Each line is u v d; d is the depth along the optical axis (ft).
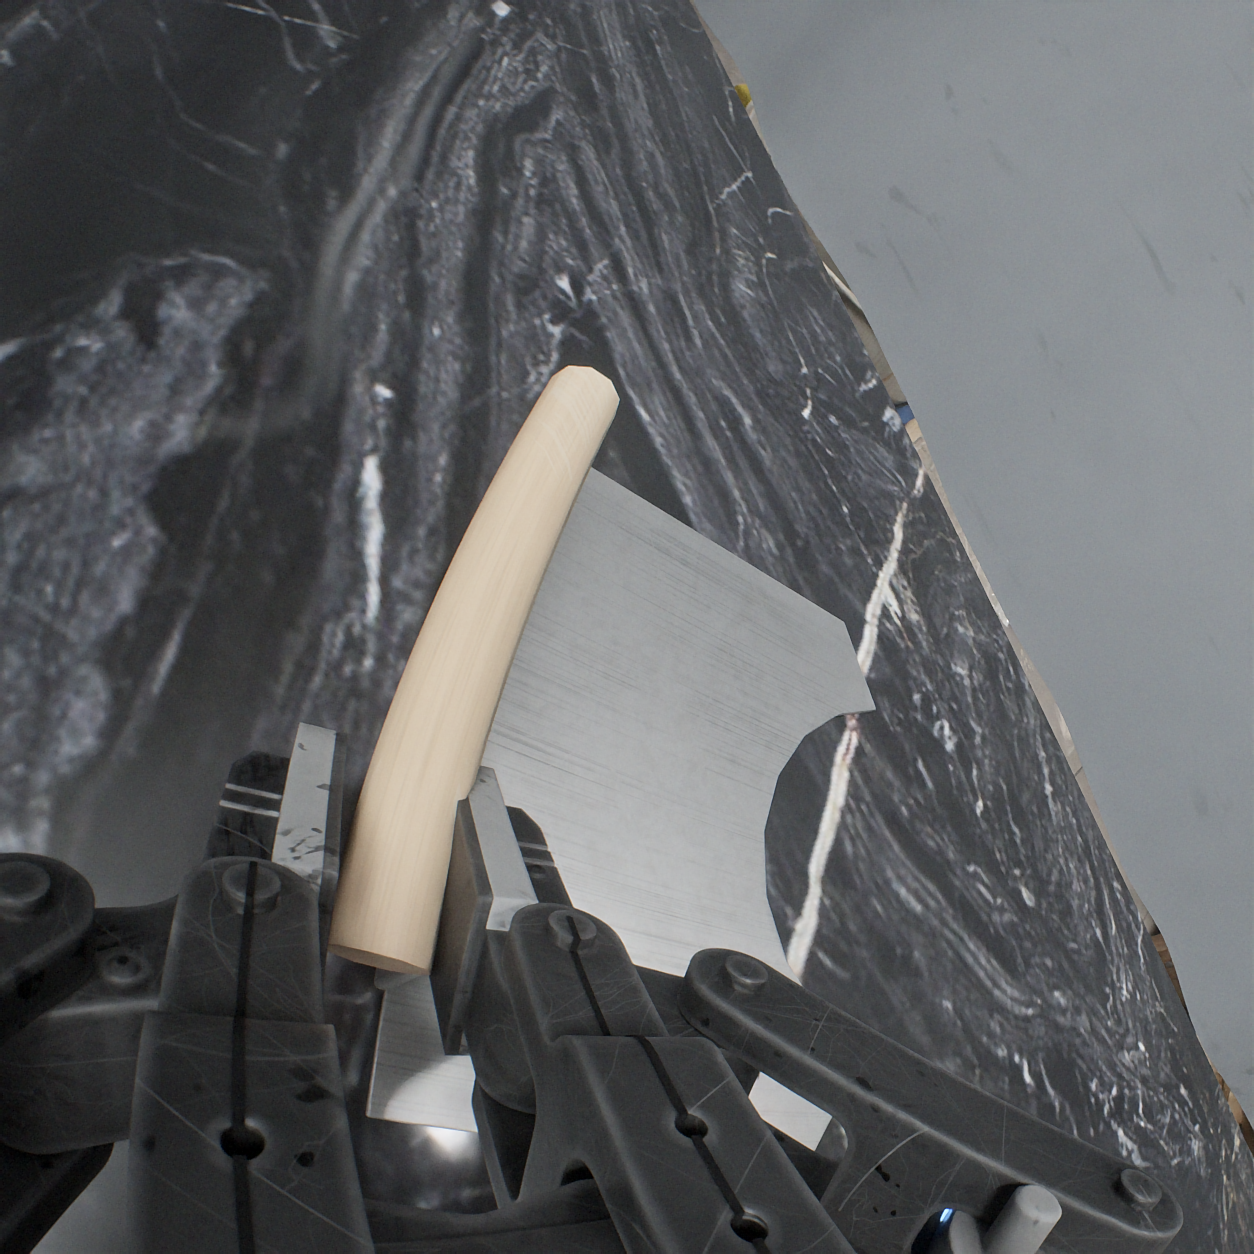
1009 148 0.753
